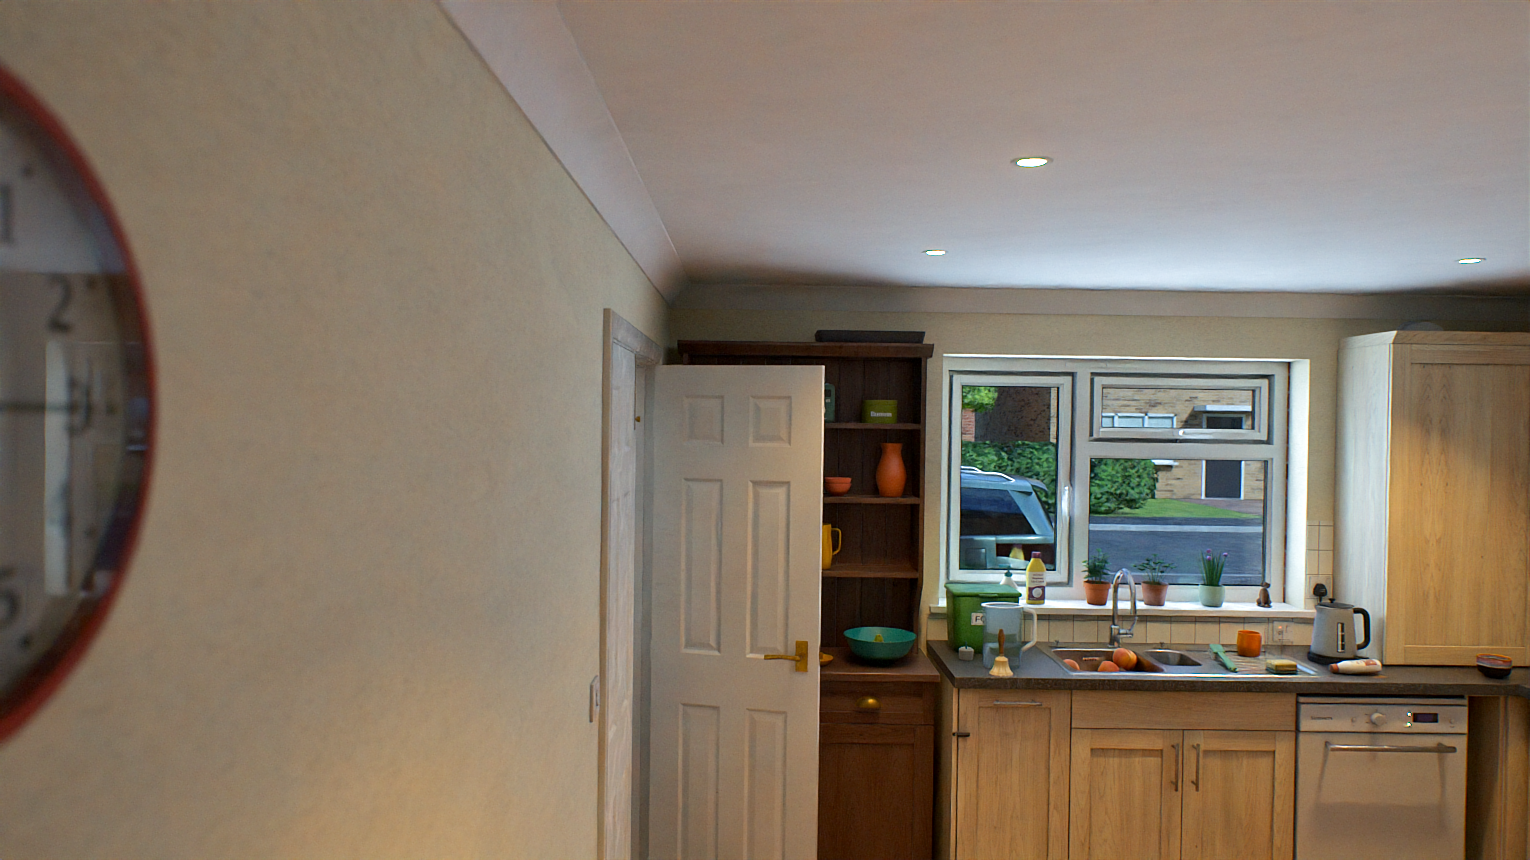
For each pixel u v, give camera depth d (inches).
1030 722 144.61
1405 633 153.00
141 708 23.91
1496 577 152.95
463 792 50.77
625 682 115.38
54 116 18.28
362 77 36.61
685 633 142.86
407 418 41.84
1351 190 92.54
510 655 60.19
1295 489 170.45
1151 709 144.36
